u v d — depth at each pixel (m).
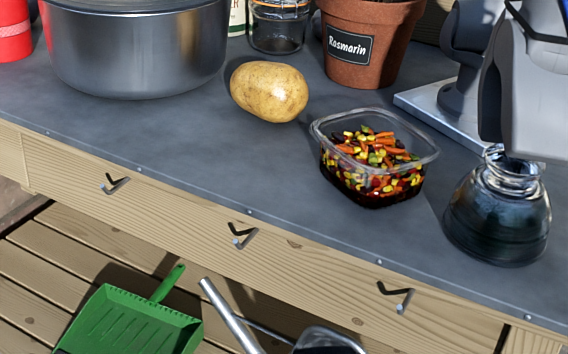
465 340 0.640
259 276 0.742
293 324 1.375
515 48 0.528
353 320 0.702
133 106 0.802
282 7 0.897
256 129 0.772
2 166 0.902
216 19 0.799
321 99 0.851
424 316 0.651
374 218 0.639
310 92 0.866
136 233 0.817
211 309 1.395
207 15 0.779
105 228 1.602
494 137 0.611
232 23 1.002
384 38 0.830
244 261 0.743
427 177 0.708
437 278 0.570
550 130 0.524
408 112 0.832
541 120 0.523
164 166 0.692
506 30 0.551
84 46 0.754
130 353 1.270
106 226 1.609
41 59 0.905
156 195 0.764
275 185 0.676
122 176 0.779
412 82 0.916
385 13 0.800
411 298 0.649
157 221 0.786
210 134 0.756
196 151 0.722
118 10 0.717
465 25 0.748
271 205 0.646
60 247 1.529
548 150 0.528
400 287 0.649
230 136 0.755
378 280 0.659
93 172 0.803
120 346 1.283
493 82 0.594
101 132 0.744
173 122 0.774
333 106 0.836
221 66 0.872
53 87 0.833
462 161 0.742
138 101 0.814
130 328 1.327
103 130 0.748
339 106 0.837
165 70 0.782
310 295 0.717
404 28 0.834
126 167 0.704
